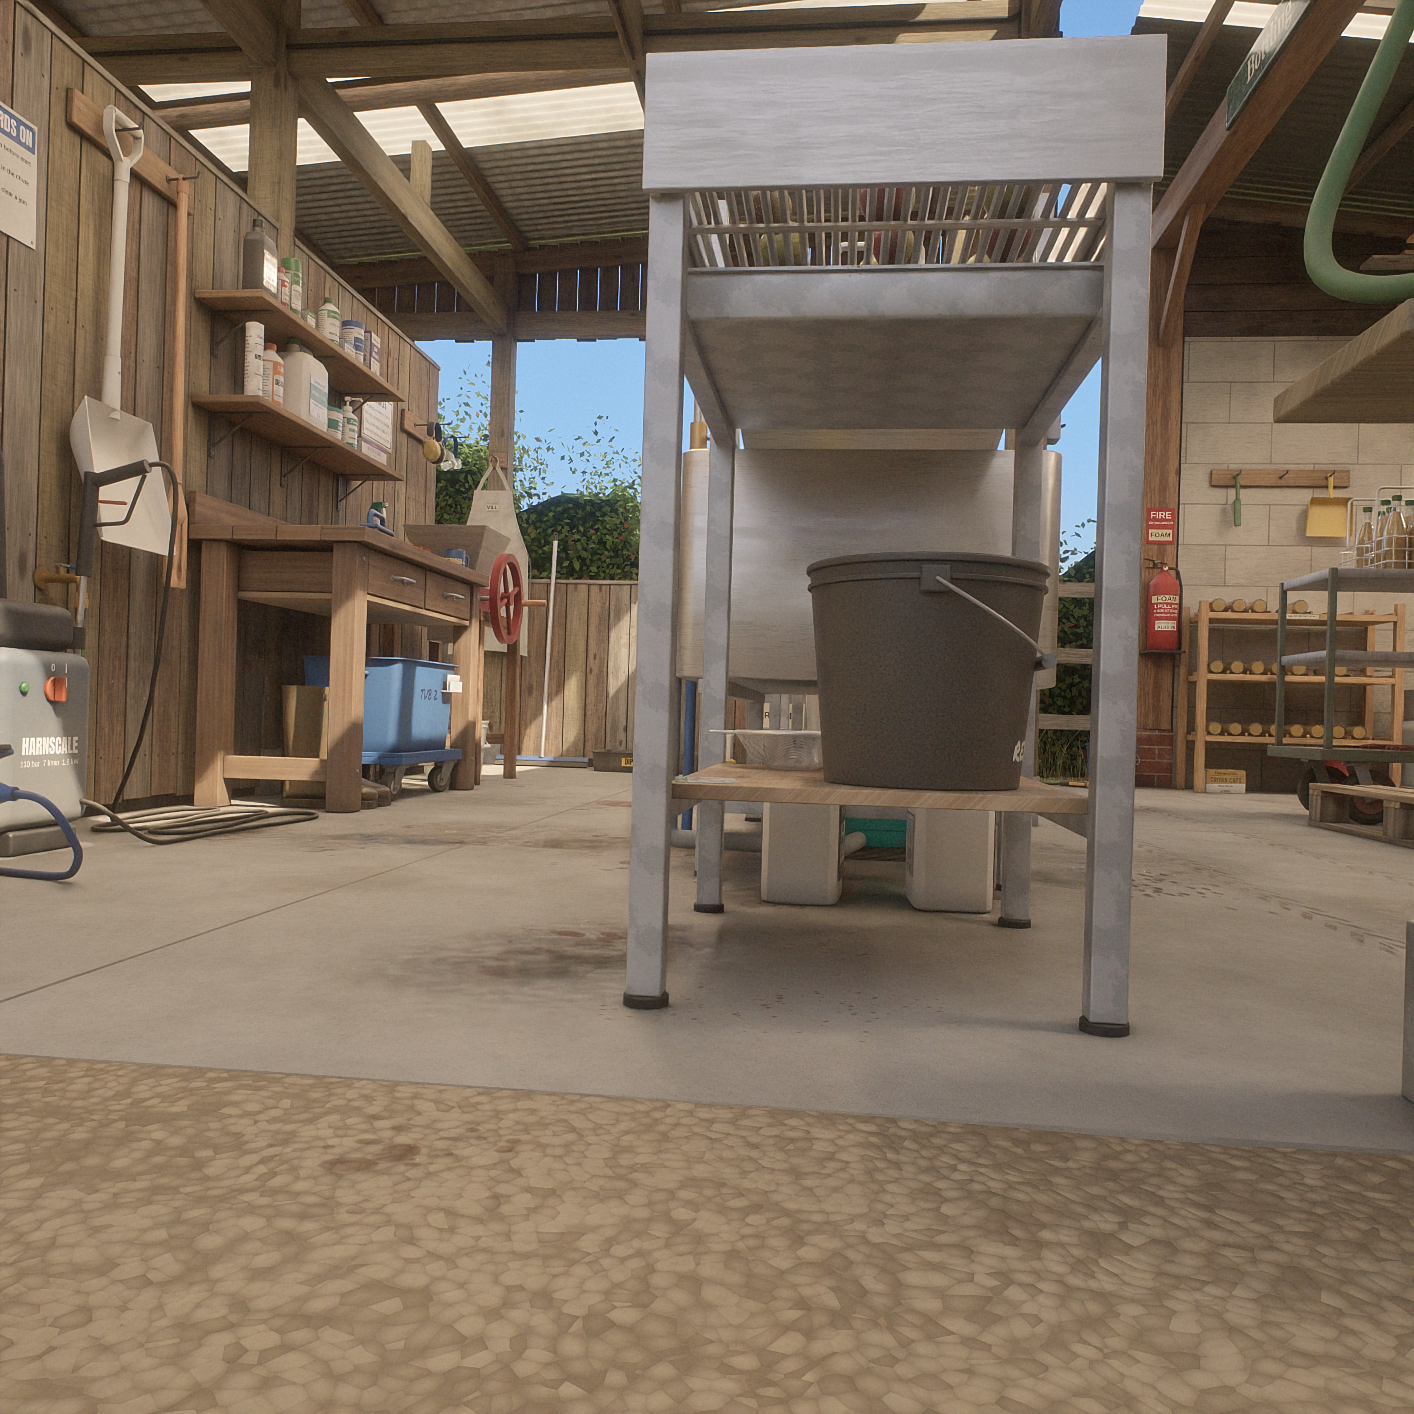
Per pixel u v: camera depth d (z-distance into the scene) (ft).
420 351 17.278
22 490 9.033
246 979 4.347
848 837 8.001
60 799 7.803
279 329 12.192
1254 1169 2.799
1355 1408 1.816
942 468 7.085
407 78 15.979
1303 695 20.232
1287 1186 2.698
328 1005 4.008
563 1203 2.460
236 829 9.222
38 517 9.226
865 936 5.583
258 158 12.946
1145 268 3.909
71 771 7.907
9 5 8.744
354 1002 4.059
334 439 12.898
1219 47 16.810
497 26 12.733
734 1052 3.594
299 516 13.634
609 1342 1.923
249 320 11.933
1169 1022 4.122
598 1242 2.284
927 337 4.456
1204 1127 3.044
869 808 7.349
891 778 4.281
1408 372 2.553
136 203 10.372
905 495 7.110
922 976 4.745
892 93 3.945
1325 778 14.585
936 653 4.196
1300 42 14.270
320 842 8.697
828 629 4.455
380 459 14.358
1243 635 20.352
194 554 11.464
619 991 4.335
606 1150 2.764
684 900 6.500
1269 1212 2.551
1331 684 13.368
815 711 14.061
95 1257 2.161
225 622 11.274
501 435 21.962
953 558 4.145
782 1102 3.141
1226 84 17.593
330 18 15.126
